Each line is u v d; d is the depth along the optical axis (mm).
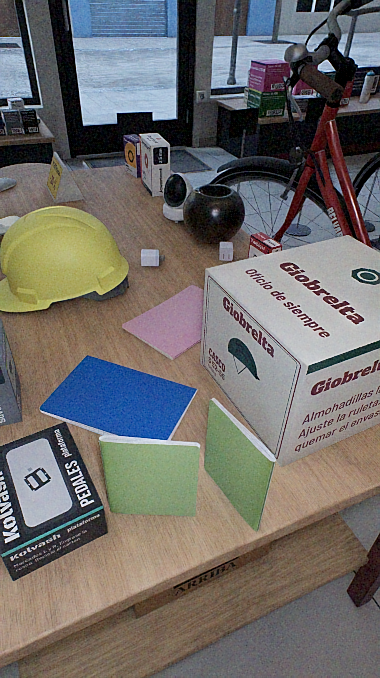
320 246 719
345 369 531
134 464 485
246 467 495
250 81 3336
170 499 527
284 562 943
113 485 513
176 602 878
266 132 3404
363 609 1045
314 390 527
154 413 669
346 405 589
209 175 3398
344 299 597
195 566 505
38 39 3086
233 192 1088
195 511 541
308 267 664
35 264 816
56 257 811
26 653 455
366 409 624
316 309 577
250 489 505
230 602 880
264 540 543
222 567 888
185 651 816
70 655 808
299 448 600
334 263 675
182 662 955
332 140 1274
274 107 3344
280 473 601
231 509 558
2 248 842
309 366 491
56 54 3191
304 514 556
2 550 453
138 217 1252
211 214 1055
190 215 1082
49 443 557
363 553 964
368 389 591
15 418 652
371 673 952
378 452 633
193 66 3605
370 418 649
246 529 538
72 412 669
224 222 1065
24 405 686
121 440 465
